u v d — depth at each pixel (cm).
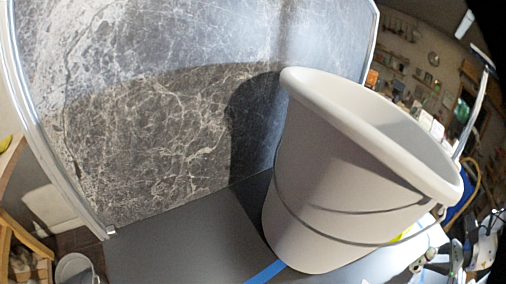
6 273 29.6
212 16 16.6
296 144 17.2
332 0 20.0
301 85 12.9
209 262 27.2
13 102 9.9
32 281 49.6
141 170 26.0
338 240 11.5
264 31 20.6
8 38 6.1
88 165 20.9
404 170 6.0
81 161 20.0
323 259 18.0
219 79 22.9
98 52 13.8
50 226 87.4
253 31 20.0
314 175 15.0
